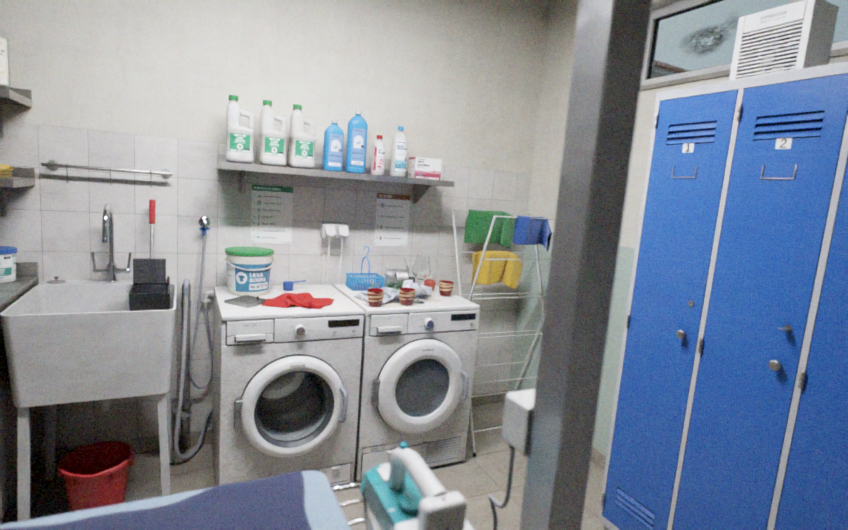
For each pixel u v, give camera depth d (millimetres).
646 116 2402
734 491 1521
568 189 615
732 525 1526
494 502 806
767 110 1444
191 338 2470
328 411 2173
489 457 2660
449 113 2876
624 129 588
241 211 2475
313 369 2085
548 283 648
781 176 1408
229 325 1952
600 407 2652
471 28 2849
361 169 2540
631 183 2479
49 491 2112
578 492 655
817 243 1328
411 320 2298
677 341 1699
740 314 1508
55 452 2178
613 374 2574
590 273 601
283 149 2353
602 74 567
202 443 2568
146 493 2149
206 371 2527
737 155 1520
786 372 1393
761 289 1454
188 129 2317
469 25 2841
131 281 2265
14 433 1851
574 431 634
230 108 2218
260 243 2537
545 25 3057
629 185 2490
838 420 1282
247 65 2381
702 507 1614
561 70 2943
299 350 2094
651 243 1795
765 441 1441
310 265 2670
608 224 601
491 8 2883
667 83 2286
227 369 1979
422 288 2509
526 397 710
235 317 1956
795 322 1373
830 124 1303
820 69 1325
